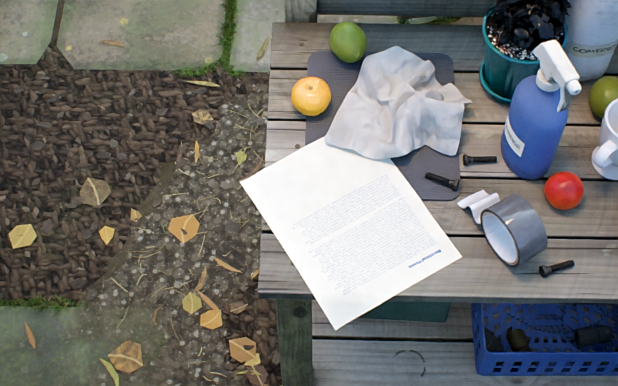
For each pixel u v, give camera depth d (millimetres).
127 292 2313
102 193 2447
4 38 2696
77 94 2602
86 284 2327
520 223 1391
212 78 2625
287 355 1728
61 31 2707
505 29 1473
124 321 2277
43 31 2707
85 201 2435
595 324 1953
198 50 2670
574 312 1971
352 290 1440
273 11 2736
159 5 2750
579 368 1869
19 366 2224
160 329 2266
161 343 2249
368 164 1542
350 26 1603
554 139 1433
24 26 2717
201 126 2548
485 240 1481
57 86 2616
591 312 1966
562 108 1364
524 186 1527
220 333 2263
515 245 1393
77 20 2725
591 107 1567
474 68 1641
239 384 2202
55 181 2469
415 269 1457
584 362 1914
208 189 2454
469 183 1530
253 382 2202
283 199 1517
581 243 1477
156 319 2279
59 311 2291
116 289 2317
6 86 2617
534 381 1900
